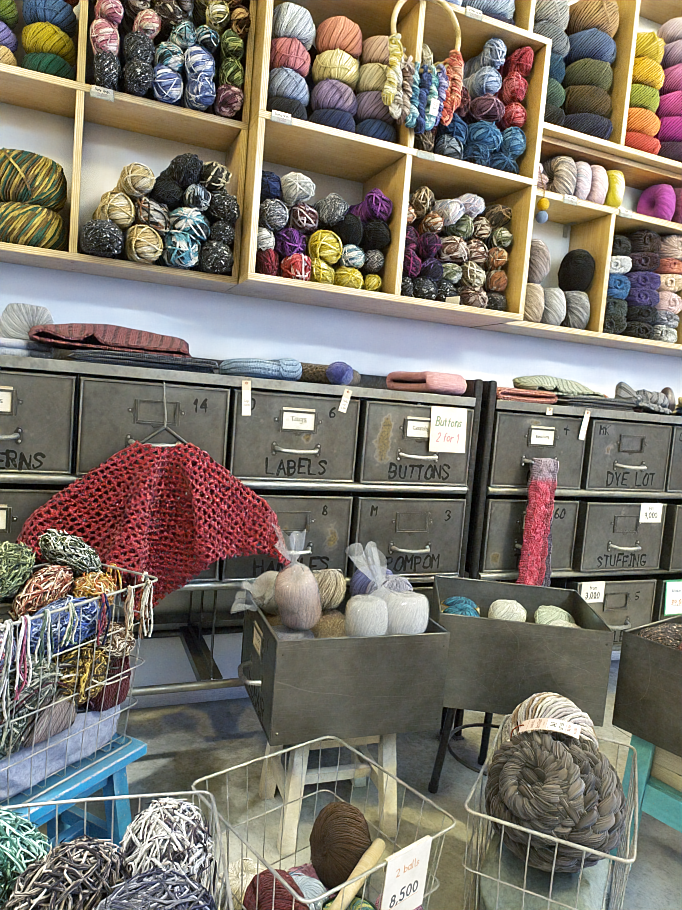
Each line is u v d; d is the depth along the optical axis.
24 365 1.403
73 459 1.590
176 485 1.494
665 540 2.163
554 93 2.081
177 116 1.671
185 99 1.665
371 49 1.777
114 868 0.837
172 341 1.651
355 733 1.369
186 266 1.665
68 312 1.788
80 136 1.576
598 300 2.243
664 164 2.277
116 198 1.559
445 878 1.370
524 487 1.942
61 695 1.075
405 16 1.838
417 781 1.715
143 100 1.619
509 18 2.035
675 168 2.304
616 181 2.255
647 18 2.410
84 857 0.802
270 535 1.594
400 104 1.733
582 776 1.099
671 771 1.425
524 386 2.035
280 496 1.646
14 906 0.761
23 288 1.741
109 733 1.225
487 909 1.126
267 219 1.708
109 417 1.470
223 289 1.869
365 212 1.858
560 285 2.308
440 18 1.838
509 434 1.901
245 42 1.717
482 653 1.482
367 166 1.916
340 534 1.723
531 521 1.910
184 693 2.029
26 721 1.022
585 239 2.314
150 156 1.824
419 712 1.414
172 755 1.743
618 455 2.064
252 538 1.554
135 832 0.902
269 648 1.354
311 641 1.313
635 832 1.066
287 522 1.663
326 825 1.177
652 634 1.433
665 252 2.375
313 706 1.331
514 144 1.943
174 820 0.904
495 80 1.907
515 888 1.135
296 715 1.321
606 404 2.077
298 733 1.327
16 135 1.697
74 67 1.730
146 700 1.987
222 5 1.600
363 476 1.732
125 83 1.602
